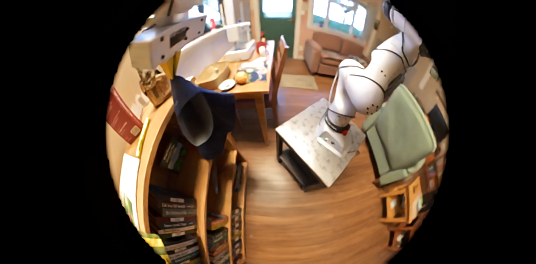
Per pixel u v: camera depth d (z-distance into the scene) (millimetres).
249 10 1225
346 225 679
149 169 113
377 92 198
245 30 647
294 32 1777
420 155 287
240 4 817
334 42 1601
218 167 658
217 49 745
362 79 225
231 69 647
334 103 395
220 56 831
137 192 68
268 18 1490
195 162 394
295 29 1711
